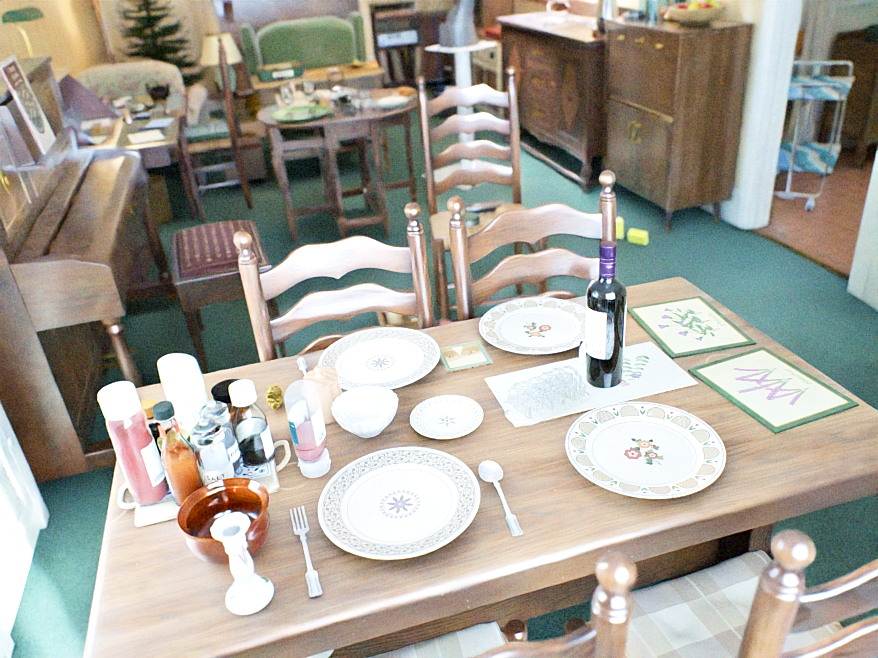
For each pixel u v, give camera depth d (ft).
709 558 5.946
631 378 4.928
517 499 4.013
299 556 3.773
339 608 3.470
